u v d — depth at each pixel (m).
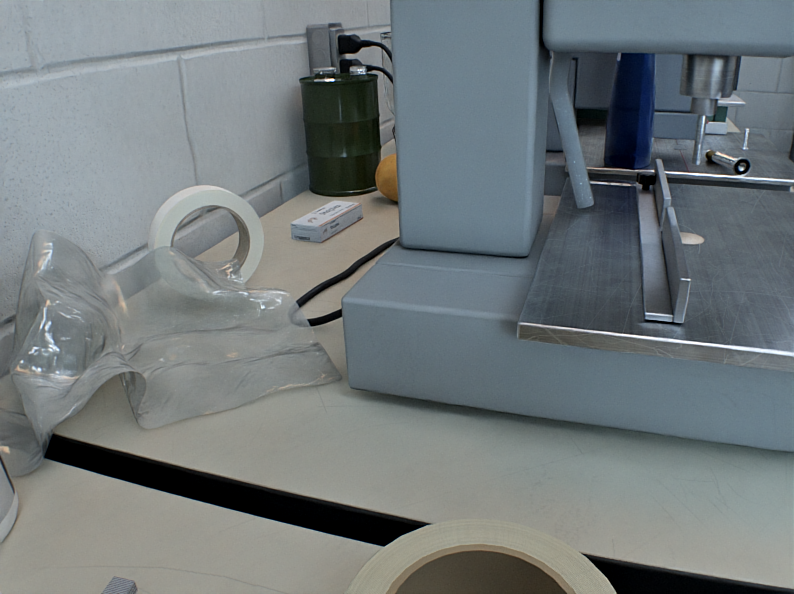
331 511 0.363
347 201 0.927
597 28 0.381
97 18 0.576
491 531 0.274
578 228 0.494
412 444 0.407
